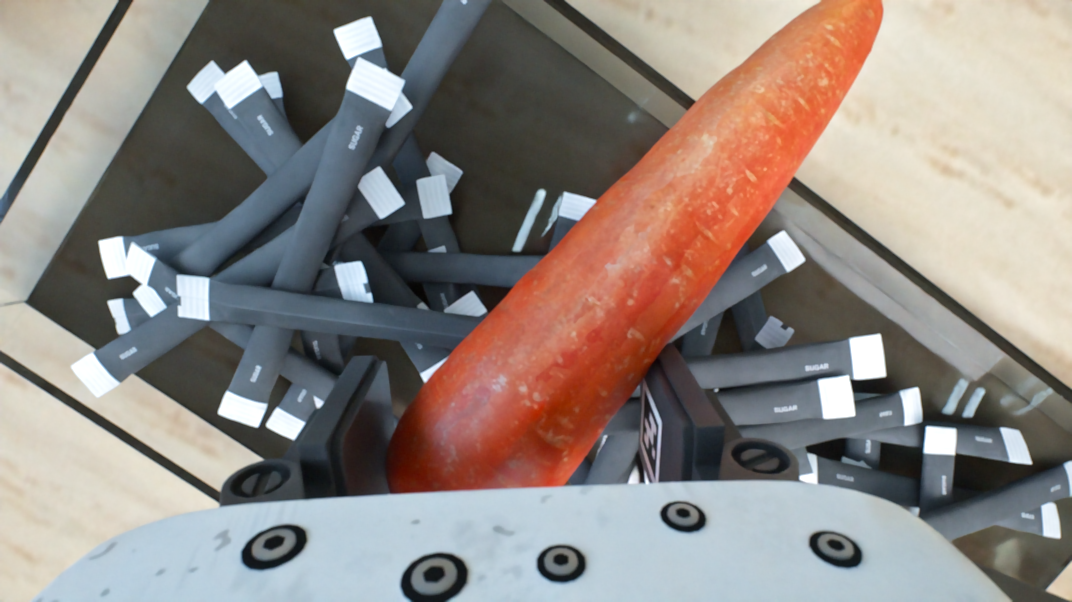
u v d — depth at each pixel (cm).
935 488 19.6
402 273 19.0
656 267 11.8
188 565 6.0
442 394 12.3
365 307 15.8
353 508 6.7
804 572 5.6
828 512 6.4
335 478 10.6
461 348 13.0
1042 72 20.1
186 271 17.7
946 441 19.9
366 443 12.0
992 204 20.6
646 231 11.9
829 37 12.6
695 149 12.3
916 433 20.2
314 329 15.9
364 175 16.4
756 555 5.8
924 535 6.1
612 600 5.3
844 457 20.4
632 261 11.9
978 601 5.4
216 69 18.7
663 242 11.9
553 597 5.4
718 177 12.1
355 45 17.8
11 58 19.9
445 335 16.1
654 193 12.2
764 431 17.8
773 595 5.4
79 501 22.0
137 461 21.8
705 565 5.7
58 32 19.7
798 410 16.4
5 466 21.8
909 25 19.8
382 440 13.3
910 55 20.0
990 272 21.0
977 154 20.4
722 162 12.1
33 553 22.2
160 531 6.5
